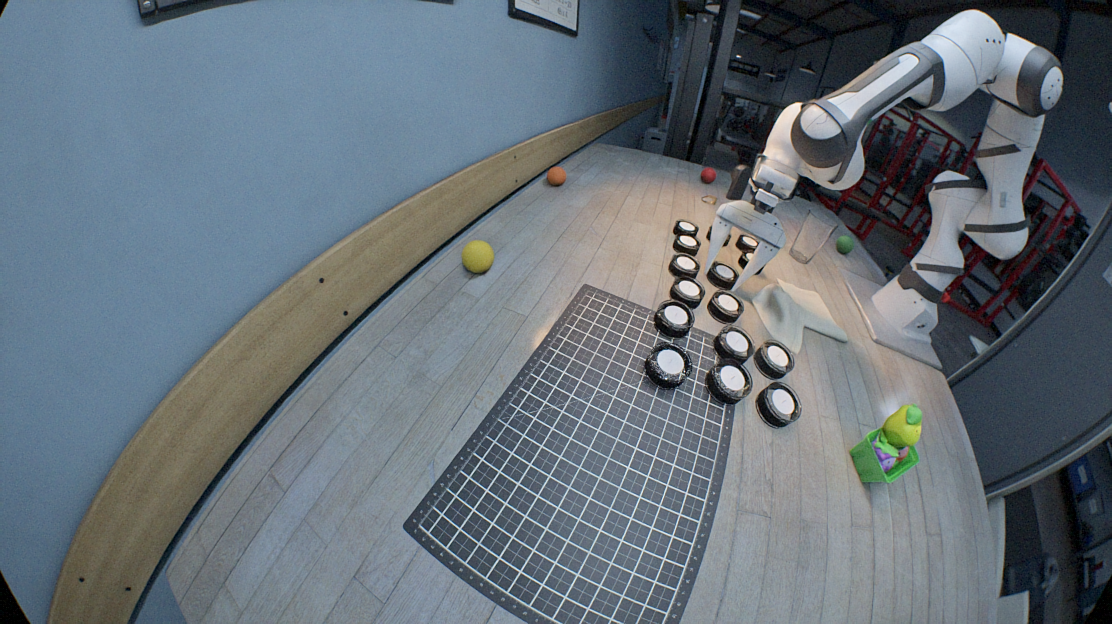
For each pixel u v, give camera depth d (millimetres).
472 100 517
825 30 5728
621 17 1152
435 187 503
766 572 164
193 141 127
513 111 671
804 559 162
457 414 306
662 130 2893
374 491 226
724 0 1075
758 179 363
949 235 252
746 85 14209
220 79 125
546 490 246
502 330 404
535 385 338
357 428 276
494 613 156
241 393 231
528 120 757
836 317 434
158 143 93
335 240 353
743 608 142
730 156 4864
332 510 200
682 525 214
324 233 331
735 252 587
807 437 269
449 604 157
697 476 251
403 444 271
